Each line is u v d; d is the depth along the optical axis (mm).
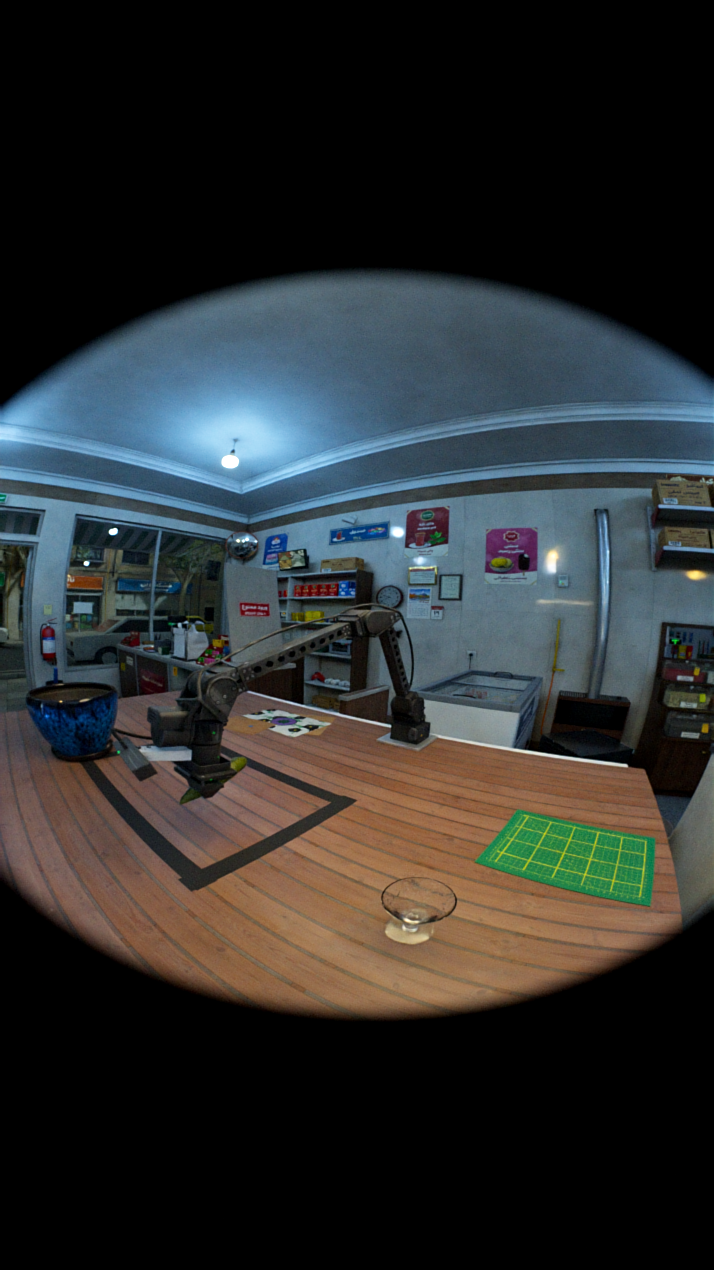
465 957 225
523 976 177
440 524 3055
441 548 3072
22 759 559
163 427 2018
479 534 2864
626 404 1388
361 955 234
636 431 1583
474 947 242
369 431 2367
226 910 291
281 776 746
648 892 277
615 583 2282
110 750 730
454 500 2955
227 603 2036
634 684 2240
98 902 235
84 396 1283
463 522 2932
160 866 355
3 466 1710
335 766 829
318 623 3613
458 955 230
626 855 386
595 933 226
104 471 2473
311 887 367
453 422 2097
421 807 629
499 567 2795
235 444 2518
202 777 434
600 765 799
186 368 1289
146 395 1500
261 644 2241
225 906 299
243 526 4570
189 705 454
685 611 1984
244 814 557
